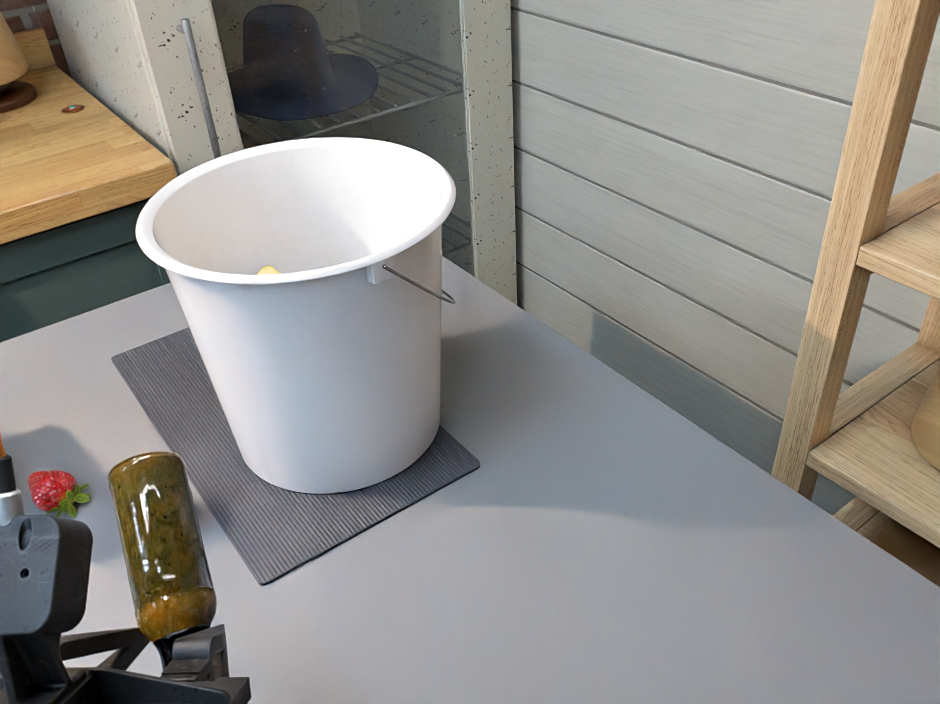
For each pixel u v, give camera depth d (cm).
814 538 75.3
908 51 74.0
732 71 130.1
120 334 107.3
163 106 131.0
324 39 201.0
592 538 76.5
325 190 88.1
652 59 141.8
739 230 141.0
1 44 143.7
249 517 80.2
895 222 88.7
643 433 87.5
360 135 218.9
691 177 145.0
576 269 181.7
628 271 168.1
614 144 157.2
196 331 73.8
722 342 154.6
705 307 154.8
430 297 76.0
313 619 70.9
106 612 72.6
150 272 135.7
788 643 66.9
